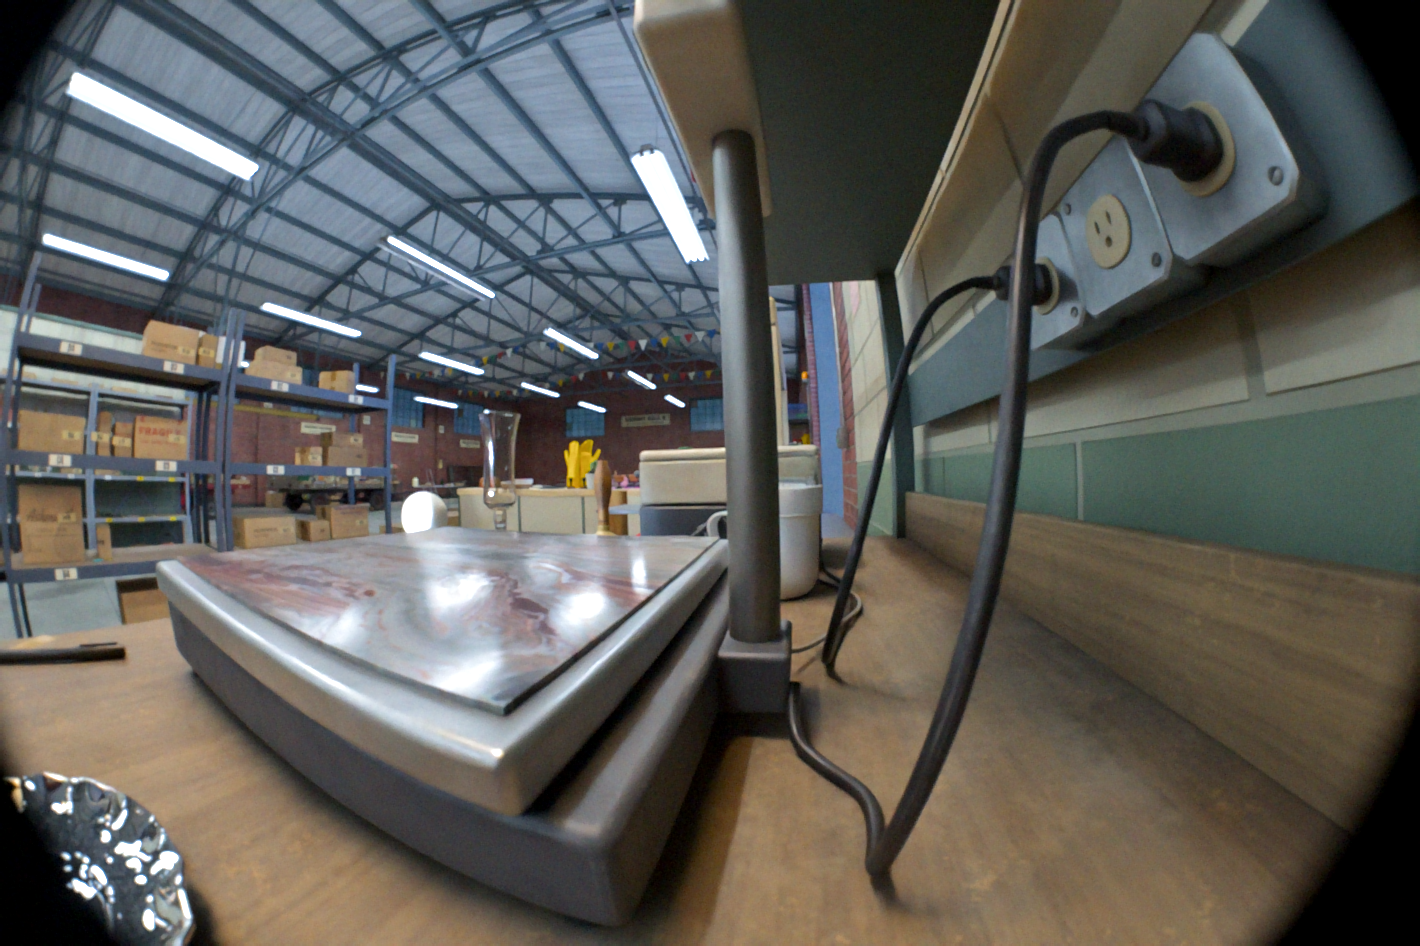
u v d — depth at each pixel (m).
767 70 0.343
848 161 0.487
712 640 0.211
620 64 4.154
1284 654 0.057
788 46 0.309
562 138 5.957
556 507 2.507
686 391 22.520
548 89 4.730
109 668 0.095
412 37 3.333
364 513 2.468
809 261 0.792
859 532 0.242
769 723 0.211
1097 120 0.088
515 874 0.077
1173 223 0.109
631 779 0.099
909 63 0.307
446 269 5.489
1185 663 0.117
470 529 0.447
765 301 0.232
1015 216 0.361
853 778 0.145
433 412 17.928
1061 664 0.209
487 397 21.895
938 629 0.319
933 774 0.075
